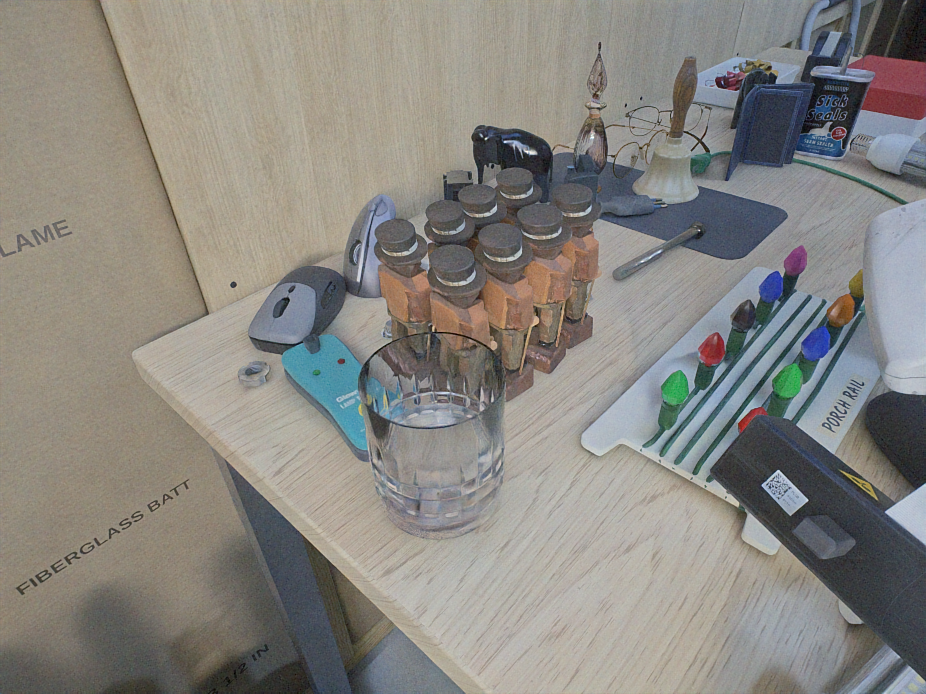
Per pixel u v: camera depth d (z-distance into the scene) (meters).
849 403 0.450
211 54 0.507
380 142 0.678
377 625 1.204
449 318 0.413
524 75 0.812
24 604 0.614
